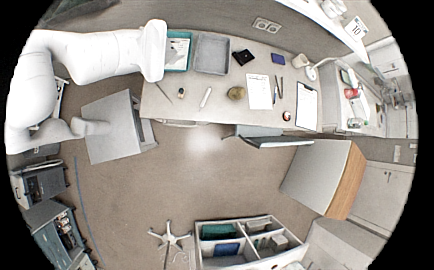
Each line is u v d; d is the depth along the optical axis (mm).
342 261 810
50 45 58
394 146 811
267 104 744
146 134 1198
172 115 666
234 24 623
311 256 1400
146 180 1338
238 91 645
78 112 1184
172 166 1384
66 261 564
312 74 792
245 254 1006
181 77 671
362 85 800
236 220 1392
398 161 713
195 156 1422
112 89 1265
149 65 161
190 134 1413
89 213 1189
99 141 764
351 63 628
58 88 959
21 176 415
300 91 788
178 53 656
